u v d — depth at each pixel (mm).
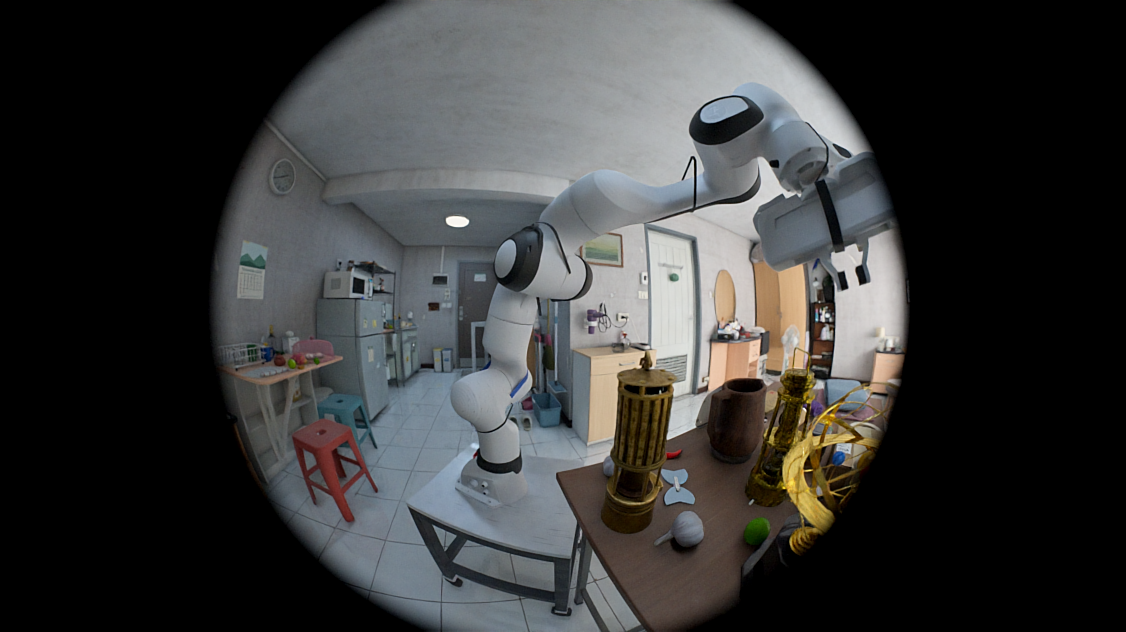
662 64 645
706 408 509
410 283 3632
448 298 3828
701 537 153
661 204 337
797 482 87
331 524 373
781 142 130
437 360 3463
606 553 184
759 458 230
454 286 3894
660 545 181
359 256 2110
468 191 1706
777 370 2424
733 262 2736
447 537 606
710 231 2573
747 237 2893
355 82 502
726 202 291
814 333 2091
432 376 3205
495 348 463
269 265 728
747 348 2246
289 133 516
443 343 3798
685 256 2494
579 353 1737
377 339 1799
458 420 1876
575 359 1827
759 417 307
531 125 1216
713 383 2447
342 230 1671
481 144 1369
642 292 2132
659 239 2359
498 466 464
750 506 191
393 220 2468
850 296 1373
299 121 495
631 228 2134
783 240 167
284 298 918
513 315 457
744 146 178
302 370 701
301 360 751
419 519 362
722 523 183
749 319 2860
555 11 413
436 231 3101
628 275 2097
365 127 870
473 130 1204
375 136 991
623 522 223
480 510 411
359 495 655
